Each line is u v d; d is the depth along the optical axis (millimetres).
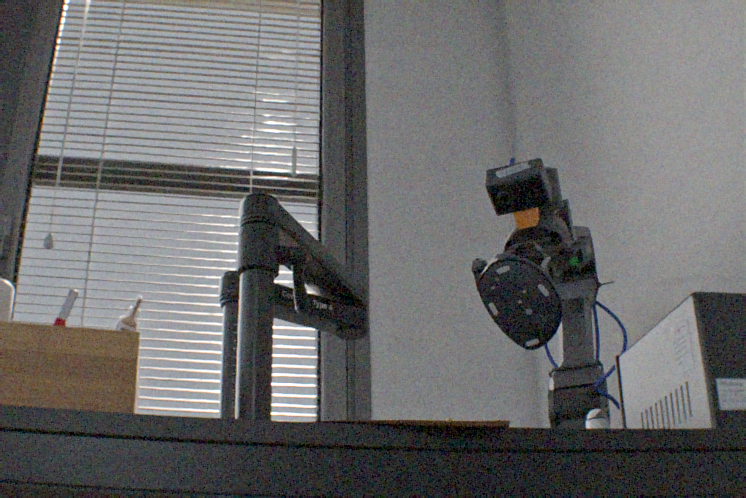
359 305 1179
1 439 659
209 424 690
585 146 1891
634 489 730
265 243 954
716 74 1380
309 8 2415
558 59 2066
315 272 1091
